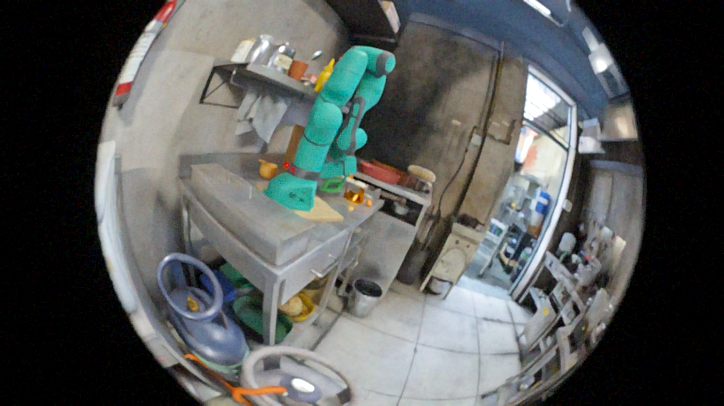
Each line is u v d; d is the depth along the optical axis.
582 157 1.621
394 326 1.407
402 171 1.696
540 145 3.818
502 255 3.447
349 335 1.192
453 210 2.241
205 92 0.567
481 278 2.652
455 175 2.027
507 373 0.724
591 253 1.044
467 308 1.847
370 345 1.146
